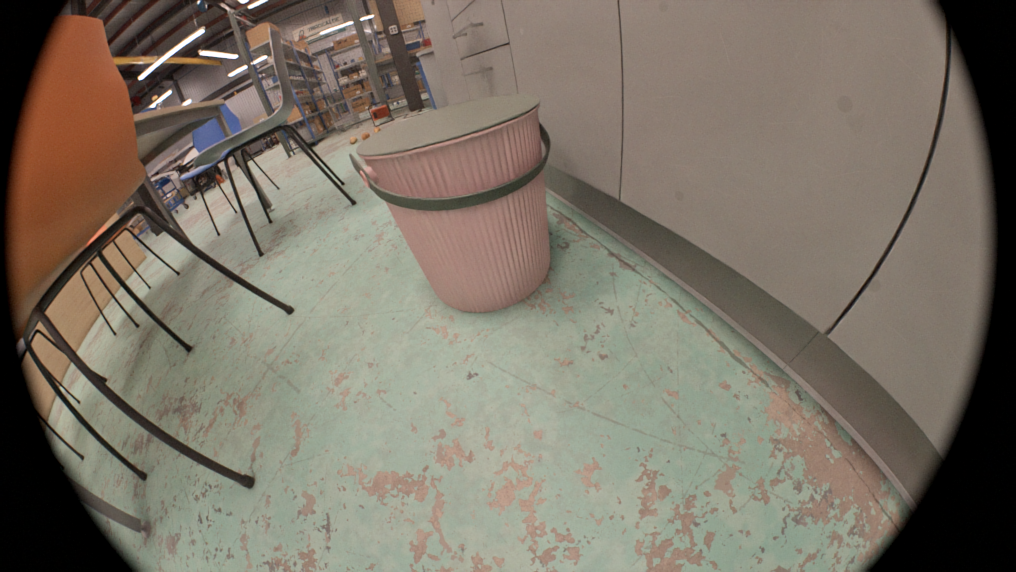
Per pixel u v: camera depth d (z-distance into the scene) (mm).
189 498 201
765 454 199
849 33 77
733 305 343
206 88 7971
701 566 132
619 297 459
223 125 1060
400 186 344
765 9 130
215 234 1426
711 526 164
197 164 674
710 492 195
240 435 332
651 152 332
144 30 3275
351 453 315
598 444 282
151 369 473
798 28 114
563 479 258
